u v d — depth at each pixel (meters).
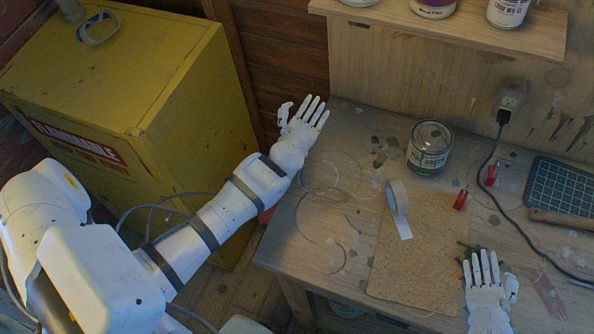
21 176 0.537
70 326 0.375
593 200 1.071
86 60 1.253
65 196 0.549
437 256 1.039
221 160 1.545
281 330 1.847
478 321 0.762
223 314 1.907
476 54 0.990
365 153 1.220
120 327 0.358
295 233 1.114
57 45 1.308
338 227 1.111
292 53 1.408
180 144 1.261
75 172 1.650
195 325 1.892
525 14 0.810
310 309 1.462
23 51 1.314
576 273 0.983
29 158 1.542
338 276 1.043
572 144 1.090
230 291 1.960
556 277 0.984
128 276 0.394
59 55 1.281
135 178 1.368
